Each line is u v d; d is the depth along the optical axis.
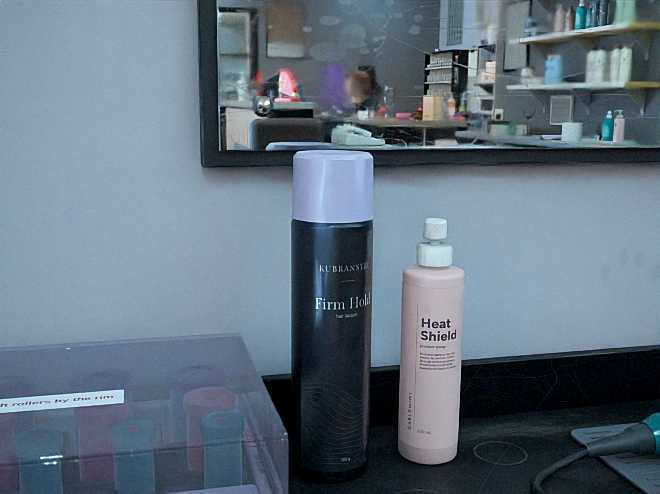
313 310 0.531
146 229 0.589
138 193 0.583
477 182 0.649
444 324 0.562
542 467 0.582
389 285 0.647
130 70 0.565
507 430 0.647
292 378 0.559
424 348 0.566
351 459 0.553
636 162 0.683
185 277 0.603
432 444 0.579
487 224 0.659
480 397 0.670
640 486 0.549
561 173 0.667
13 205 0.563
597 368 0.694
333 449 0.547
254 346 0.628
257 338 0.627
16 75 0.547
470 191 0.649
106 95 0.564
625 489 0.550
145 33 0.563
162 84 0.572
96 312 0.592
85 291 0.587
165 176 0.585
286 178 0.609
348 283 0.527
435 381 0.570
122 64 0.563
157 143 0.579
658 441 0.574
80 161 0.568
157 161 0.582
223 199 0.599
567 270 0.686
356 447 0.554
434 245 0.570
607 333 0.709
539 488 0.537
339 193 0.514
